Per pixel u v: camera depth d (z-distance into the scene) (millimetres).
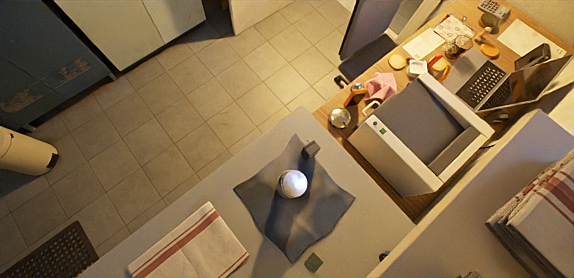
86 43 1704
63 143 1848
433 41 1264
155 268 779
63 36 1472
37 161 1658
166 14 1809
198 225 820
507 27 1298
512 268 284
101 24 1562
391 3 1339
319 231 820
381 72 1204
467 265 284
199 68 2062
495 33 1285
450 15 1315
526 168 320
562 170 278
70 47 1546
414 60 1171
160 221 828
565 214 265
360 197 860
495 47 1242
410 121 911
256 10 2070
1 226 1664
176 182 1768
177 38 2121
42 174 1771
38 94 1639
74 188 1747
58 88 1700
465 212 302
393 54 1238
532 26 1302
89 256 1607
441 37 1272
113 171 1787
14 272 1574
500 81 1178
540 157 325
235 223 829
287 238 814
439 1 1626
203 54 2105
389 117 907
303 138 925
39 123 1894
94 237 1650
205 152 1839
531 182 313
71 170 1786
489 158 327
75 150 1832
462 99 1146
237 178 876
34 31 1358
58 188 1746
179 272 777
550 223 262
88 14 1469
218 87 2009
